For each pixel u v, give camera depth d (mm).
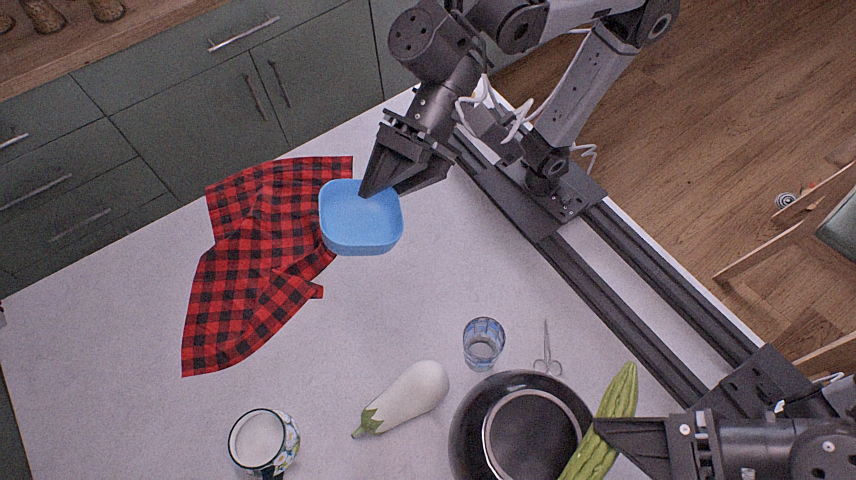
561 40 2403
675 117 2158
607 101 2212
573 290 944
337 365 887
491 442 599
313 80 1589
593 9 612
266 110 1558
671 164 2041
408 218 1029
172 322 933
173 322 933
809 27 2398
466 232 1010
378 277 967
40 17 1103
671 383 825
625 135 2118
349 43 1574
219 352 896
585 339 899
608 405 503
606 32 732
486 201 1044
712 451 416
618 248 966
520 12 555
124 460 822
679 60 2320
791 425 418
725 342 850
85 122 1243
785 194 1881
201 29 1256
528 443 597
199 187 1611
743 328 905
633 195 1974
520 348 894
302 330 919
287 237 1013
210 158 1556
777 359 828
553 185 958
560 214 971
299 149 1122
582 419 612
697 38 2385
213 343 910
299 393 865
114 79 1213
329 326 922
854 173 1208
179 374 886
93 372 892
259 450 814
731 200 1952
